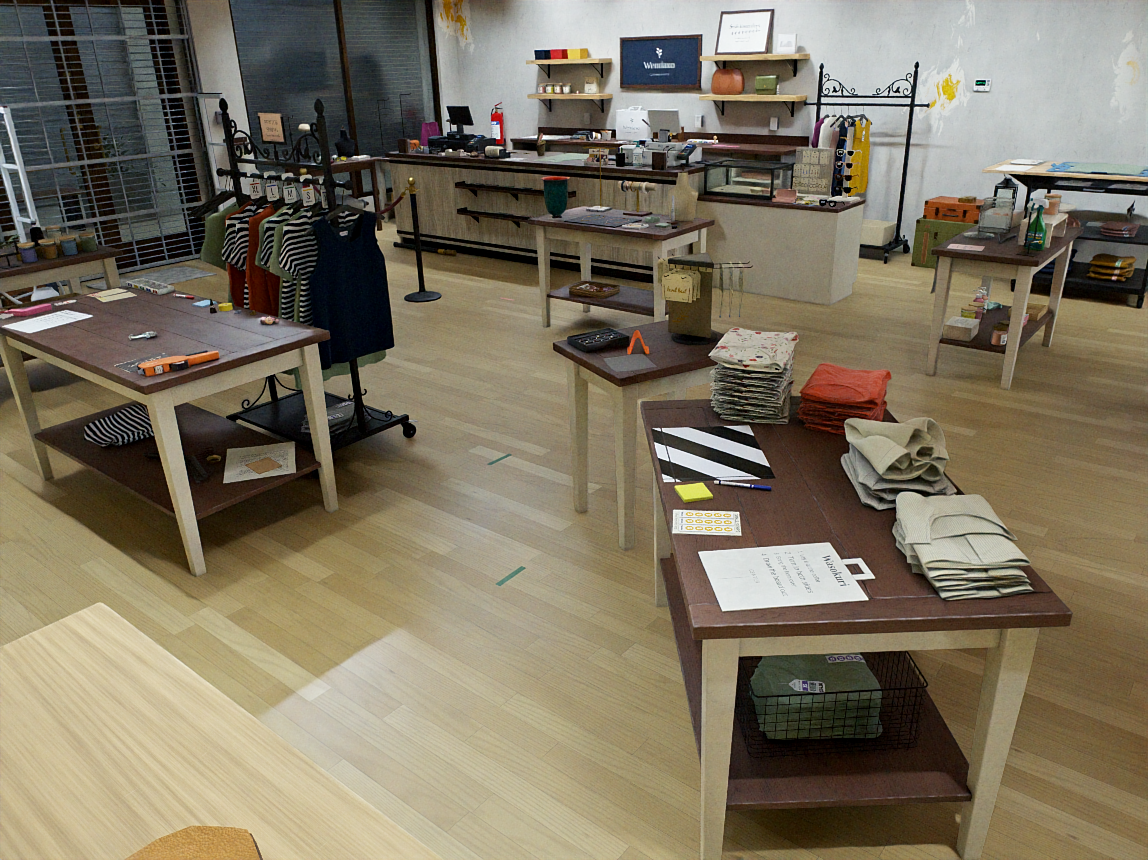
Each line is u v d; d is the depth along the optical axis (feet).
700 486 7.440
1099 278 21.091
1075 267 22.315
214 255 13.410
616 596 10.270
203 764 1.517
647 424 8.771
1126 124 22.079
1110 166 21.162
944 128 24.806
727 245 22.638
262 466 11.949
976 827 6.657
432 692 8.810
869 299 21.820
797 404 9.155
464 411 15.729
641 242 17.948
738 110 28.544
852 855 6.891
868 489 7.139
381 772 7.840
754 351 8.802
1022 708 8.349
